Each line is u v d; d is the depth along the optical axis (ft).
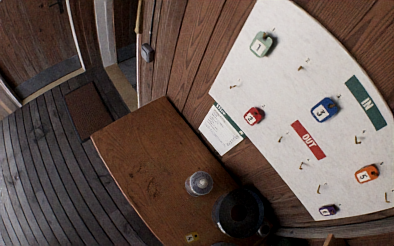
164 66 2.553
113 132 2.378
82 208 3.850
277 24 0.974
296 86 1.109
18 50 3.168
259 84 1.364
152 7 2.005
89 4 4.003
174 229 1.966
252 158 2.036
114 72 6.485
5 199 2.753
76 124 4.968
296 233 1.795
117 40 5.712
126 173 2.157
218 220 1.924
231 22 1.337
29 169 3.659
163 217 2.011
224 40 1.486
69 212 3.632
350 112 0.849
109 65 6.589
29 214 3.000
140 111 2.681
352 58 0.700
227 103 1.791
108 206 4.162
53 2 3.104
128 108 5.910
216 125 2.232
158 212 2.027
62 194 3.802
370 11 0.506
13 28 2.528
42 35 3.621
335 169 1.102
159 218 1.989
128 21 5.352
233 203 2.171
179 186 2.287
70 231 3.358
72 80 5.719
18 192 3.129
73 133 4.821
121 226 3.994
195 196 2.250
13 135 3.835
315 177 1.305
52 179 3.877
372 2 0.458
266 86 1.320
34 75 4.367
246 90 1.506
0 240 1.919
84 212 3.815
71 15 3.813
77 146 4.678
